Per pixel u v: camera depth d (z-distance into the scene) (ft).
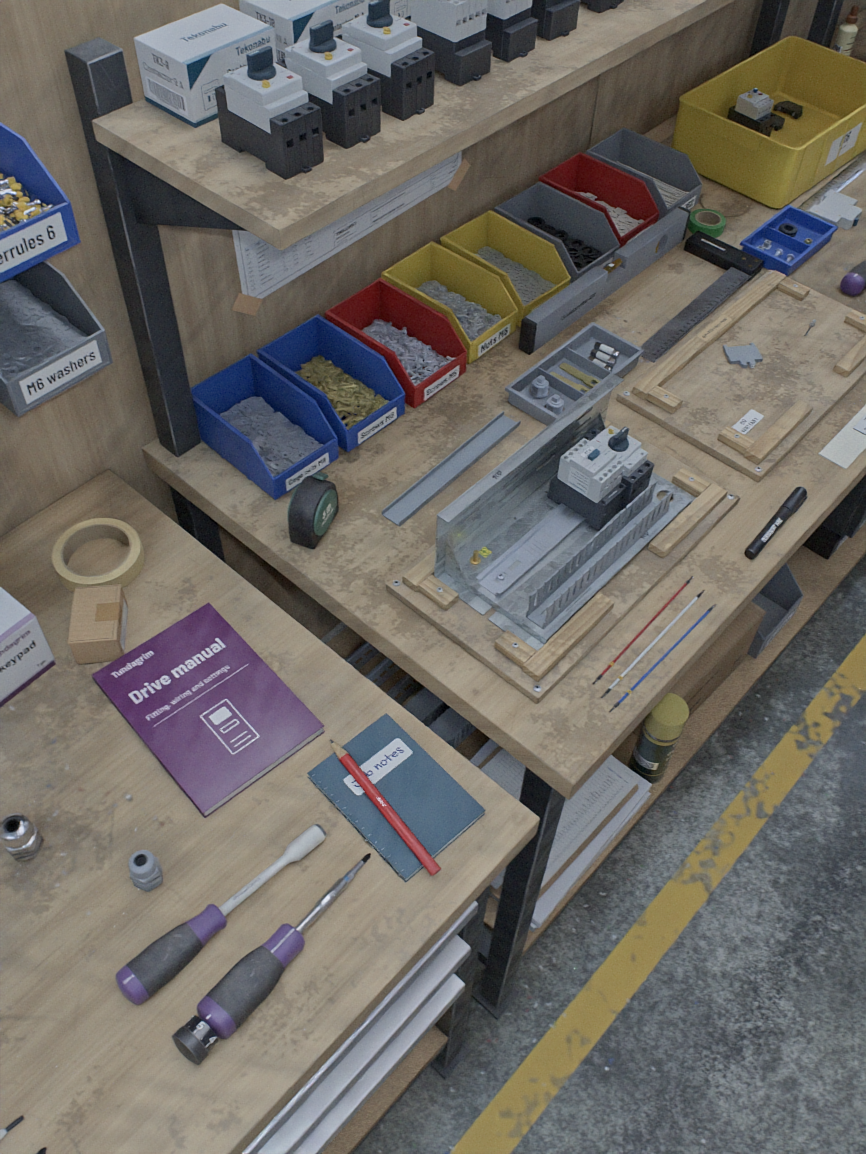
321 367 4.615
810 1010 5.821
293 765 3.424
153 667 3.604
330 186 2.933
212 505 4.159
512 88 3.328
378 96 3.038
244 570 5.453
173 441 4.229
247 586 3.889
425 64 3.114
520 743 3.500
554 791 3.707
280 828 3.283
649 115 6.038
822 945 6.056
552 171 5.350
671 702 5.540
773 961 5.990
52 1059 2.835
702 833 6.485
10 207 2.813
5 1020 2.895
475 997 5.785
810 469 4.360
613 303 5.045
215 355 4.382
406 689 6.326
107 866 3.188
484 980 5.586
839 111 6.225
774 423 4.418
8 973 2.976
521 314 4.831
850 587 7.765
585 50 3.514
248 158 3.017
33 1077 2.804
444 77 3.363
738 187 5.674
